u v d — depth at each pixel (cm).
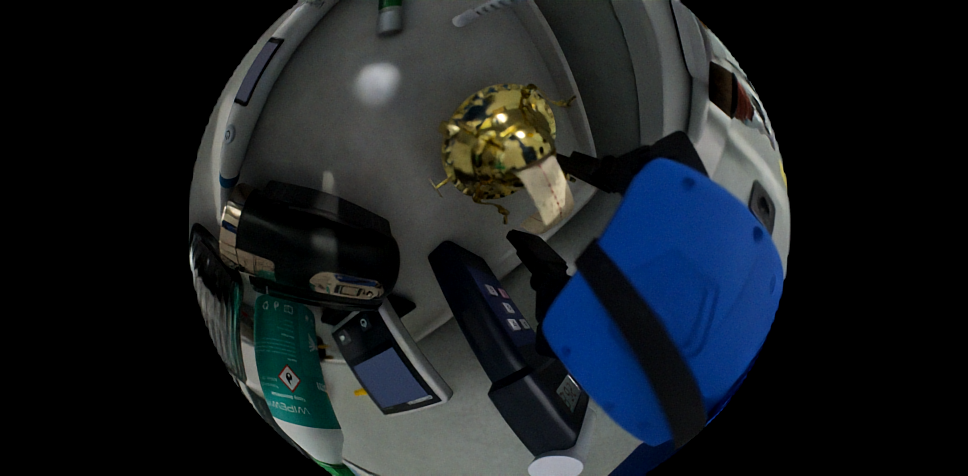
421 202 14.9
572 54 14.1
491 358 11.7
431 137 12.0
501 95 9.6
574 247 27.2
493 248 23.4
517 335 13.6
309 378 7.6
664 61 6.5
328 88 6.7
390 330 15.3
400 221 15.1
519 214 21.6
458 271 16.2
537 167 10.1
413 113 10.4
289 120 6.3
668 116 10.9
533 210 22.3
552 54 9.6
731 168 14.8
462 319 14.1
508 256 25.4
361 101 8.3
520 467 13.6
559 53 9.4
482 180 12.6
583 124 14.8
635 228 6.2
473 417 22.4
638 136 16.9
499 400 9.6
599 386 5.4
